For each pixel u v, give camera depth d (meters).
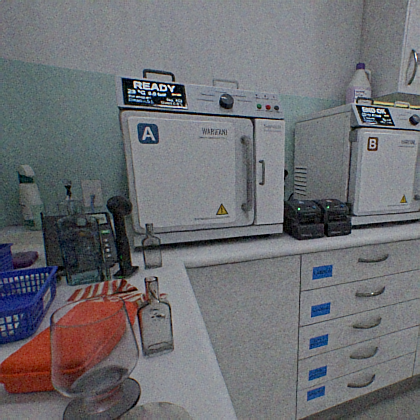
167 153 0.837
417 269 1.311
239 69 1.432
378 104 1.785
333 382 1.255
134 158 0.806
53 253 0.736
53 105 1.180
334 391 1.271
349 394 1.316
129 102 0.779
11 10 1.087
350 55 1.653
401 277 1.274
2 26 1.087
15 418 0.335
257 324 1.028
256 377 1.081
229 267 0.935
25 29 1.110
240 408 1.085
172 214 0.881
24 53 1.122
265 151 0.956
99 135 1.262
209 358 0.432
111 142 1.285
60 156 1.226
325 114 1.291
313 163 1.423
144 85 0.813
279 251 0.973
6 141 1.152
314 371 1.193
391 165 1.198
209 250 0.928
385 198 1.226
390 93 1.490
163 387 0.375
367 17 1.591
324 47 1.581
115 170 1.315
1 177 1.170
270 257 0.972
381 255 1.194
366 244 1.125
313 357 1.173
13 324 0.455
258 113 0.926
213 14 1.334
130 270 0.727
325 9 1.535
